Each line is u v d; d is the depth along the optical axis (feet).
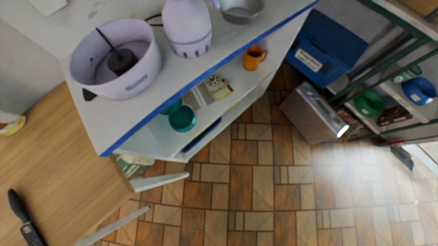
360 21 2.385
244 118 3.904
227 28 1.204
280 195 3.234
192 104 2.417
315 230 2.927
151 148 1.741
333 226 2.934
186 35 0.870
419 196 3.041
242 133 3.767
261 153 3.587
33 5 0.767
